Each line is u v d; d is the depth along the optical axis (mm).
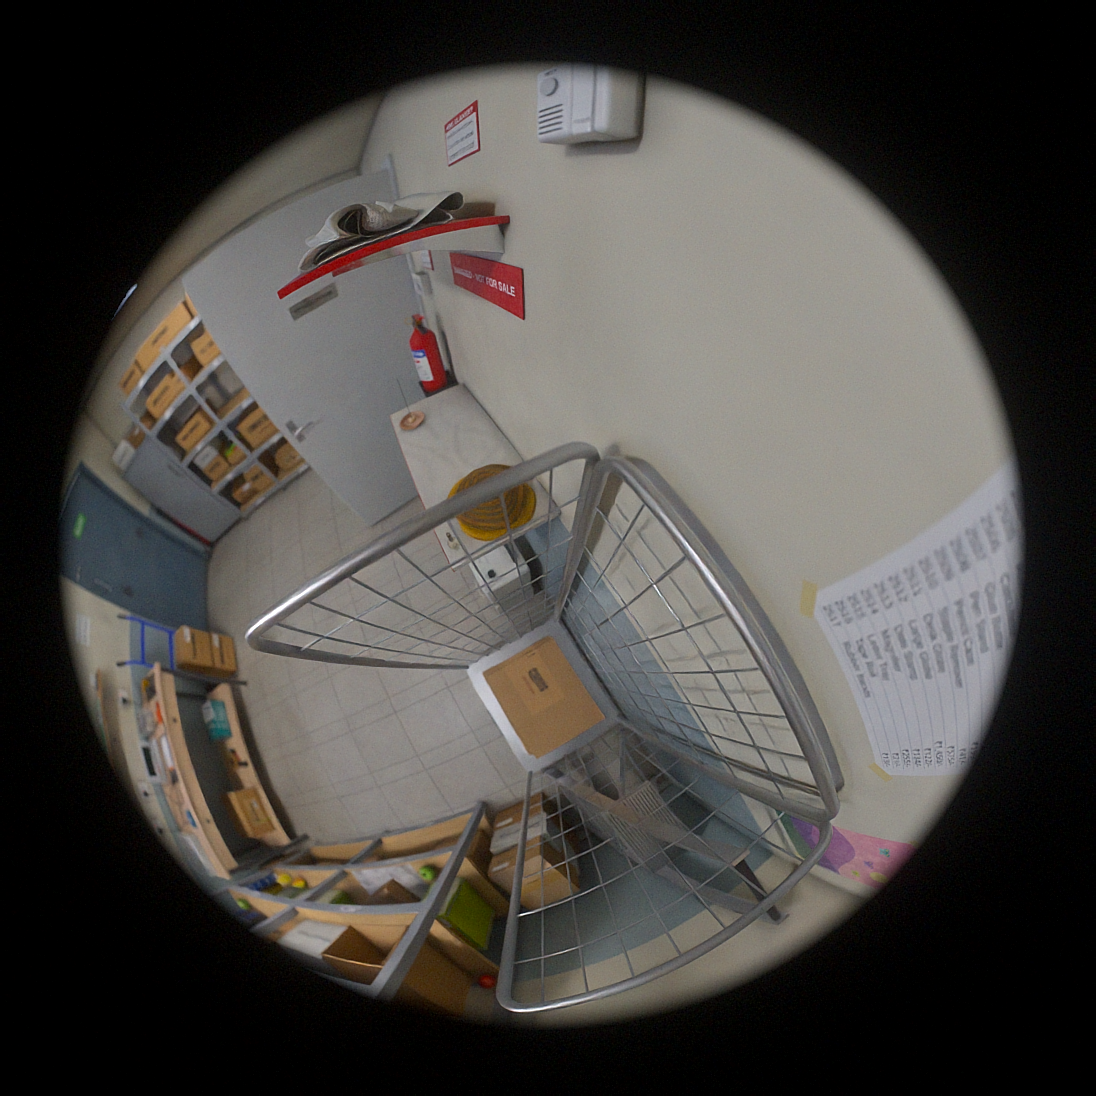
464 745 1356
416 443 874
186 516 1367
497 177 186
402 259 728
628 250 175
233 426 1519
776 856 314
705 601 376
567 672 1402
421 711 1428
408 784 1221
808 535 184
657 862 559
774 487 201
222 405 1293
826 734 196
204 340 674
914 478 74
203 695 1037
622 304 233
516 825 952
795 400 143
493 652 1474
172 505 1166
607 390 347
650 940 233
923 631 78
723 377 192
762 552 245
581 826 1135
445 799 1198
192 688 968
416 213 212
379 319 910
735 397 193
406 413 945
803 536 189
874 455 100
